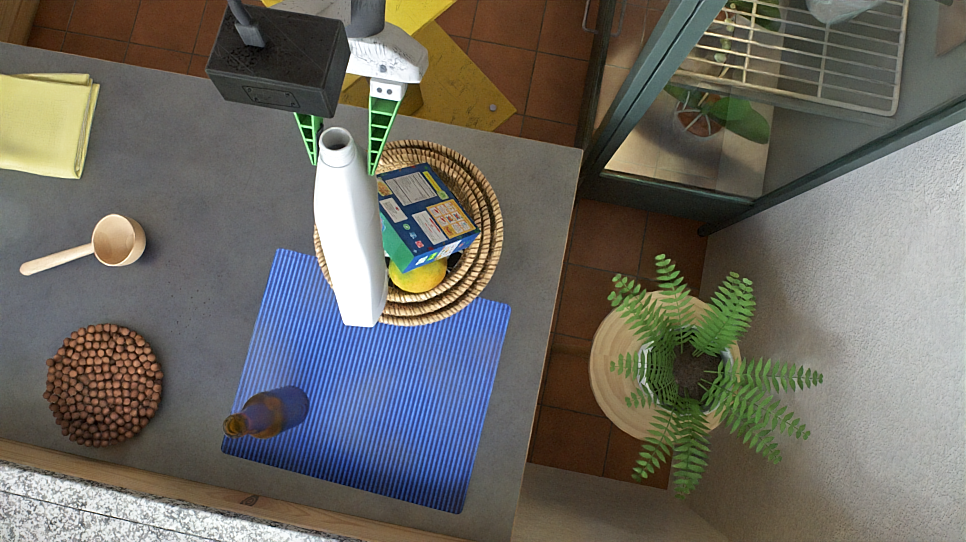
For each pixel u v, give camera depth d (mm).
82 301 958
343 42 361
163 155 982
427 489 922
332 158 504
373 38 461
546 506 1301
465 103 1866
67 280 961
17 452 884
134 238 913
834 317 1087
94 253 927
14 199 976
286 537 779
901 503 831
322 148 502
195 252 965
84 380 922
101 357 930
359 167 526
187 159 981
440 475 925
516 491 924
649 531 1258
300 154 981
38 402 941
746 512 1264
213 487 917
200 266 963
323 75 343
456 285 926
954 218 837
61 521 782
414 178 879
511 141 982
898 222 958
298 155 981
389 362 943
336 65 356
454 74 1876
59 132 966
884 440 892
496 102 1866
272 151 982
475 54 1897
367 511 922
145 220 971
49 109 971
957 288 807
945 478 763
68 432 917
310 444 930
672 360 1059
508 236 966
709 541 1268
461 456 927
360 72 474
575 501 1397
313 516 881
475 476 927
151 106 991
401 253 806
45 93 972
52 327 953
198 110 990
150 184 977
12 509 784
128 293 959
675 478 1708
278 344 946
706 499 1474
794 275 1263
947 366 798
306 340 947
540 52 1896
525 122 1873
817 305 1151
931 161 907
